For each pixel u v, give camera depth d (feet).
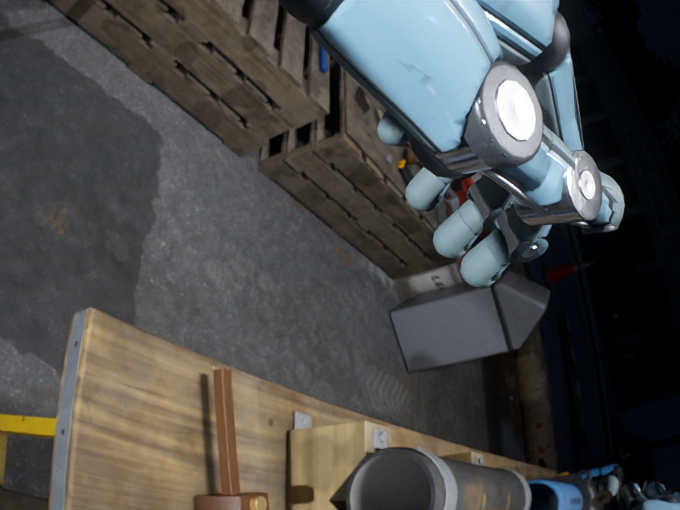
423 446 3.477
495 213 0.672
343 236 9.012
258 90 6.177
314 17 0.316
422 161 0.398
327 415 2.634
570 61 0.395
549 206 0.423
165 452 1.721
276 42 7.240
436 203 0.747
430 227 8.829
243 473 2.012
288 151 7.328
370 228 8.785
